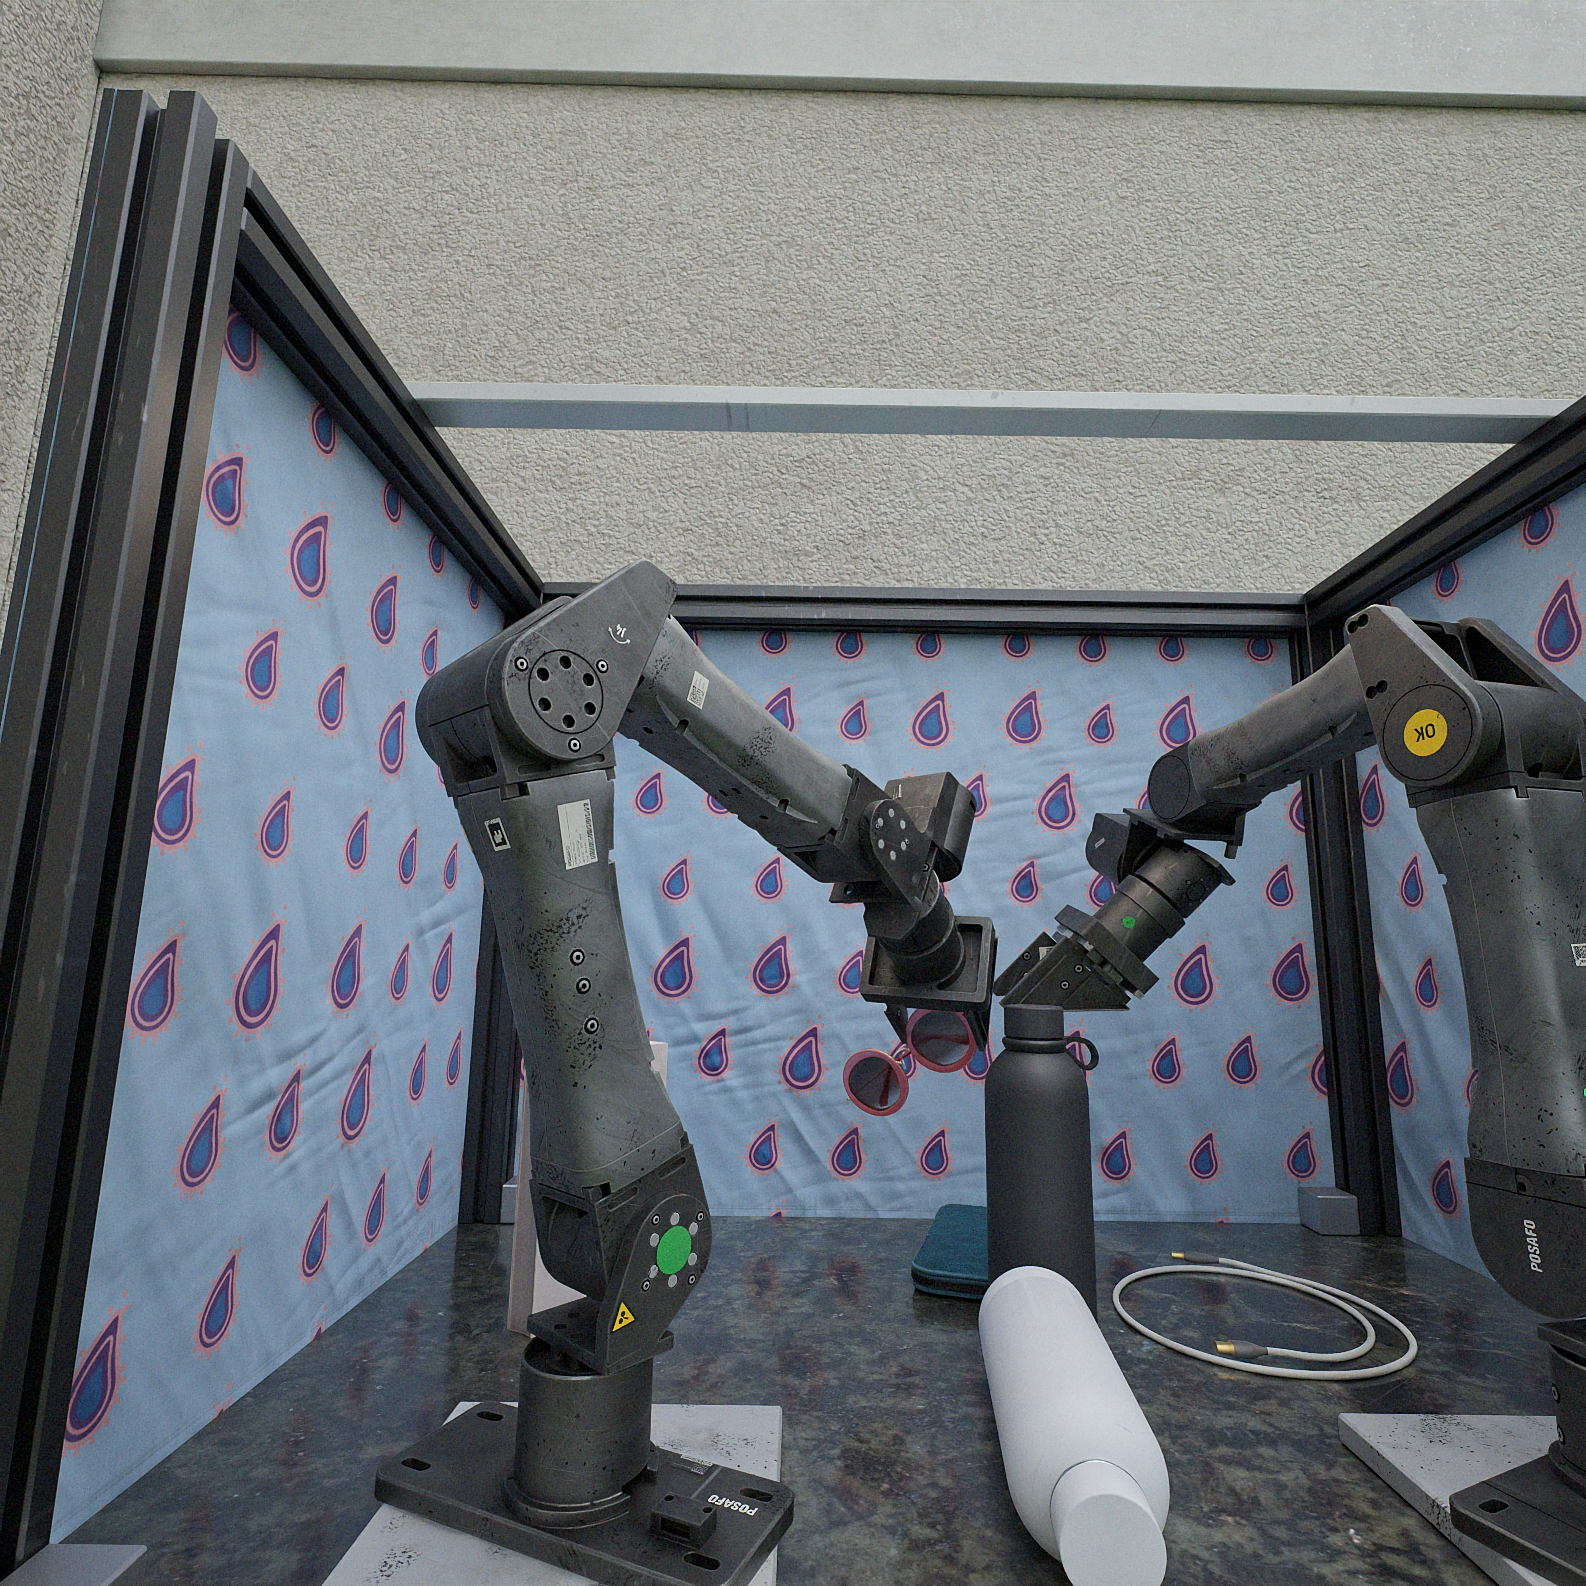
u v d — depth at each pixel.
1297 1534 0.410
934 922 0.616
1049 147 1.313
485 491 1.203
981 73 1.308
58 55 1.233
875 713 0.980
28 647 0.364
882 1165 0.897
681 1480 0.403
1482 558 0.763
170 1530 0.402
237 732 0.508
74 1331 0.351
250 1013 0.524
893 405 0.647
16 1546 0.329
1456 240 1.295
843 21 1.321
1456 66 1.323
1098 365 1.251
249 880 0.521
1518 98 1.320
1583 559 0.664
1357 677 0.548
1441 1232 0.800
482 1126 0.871
